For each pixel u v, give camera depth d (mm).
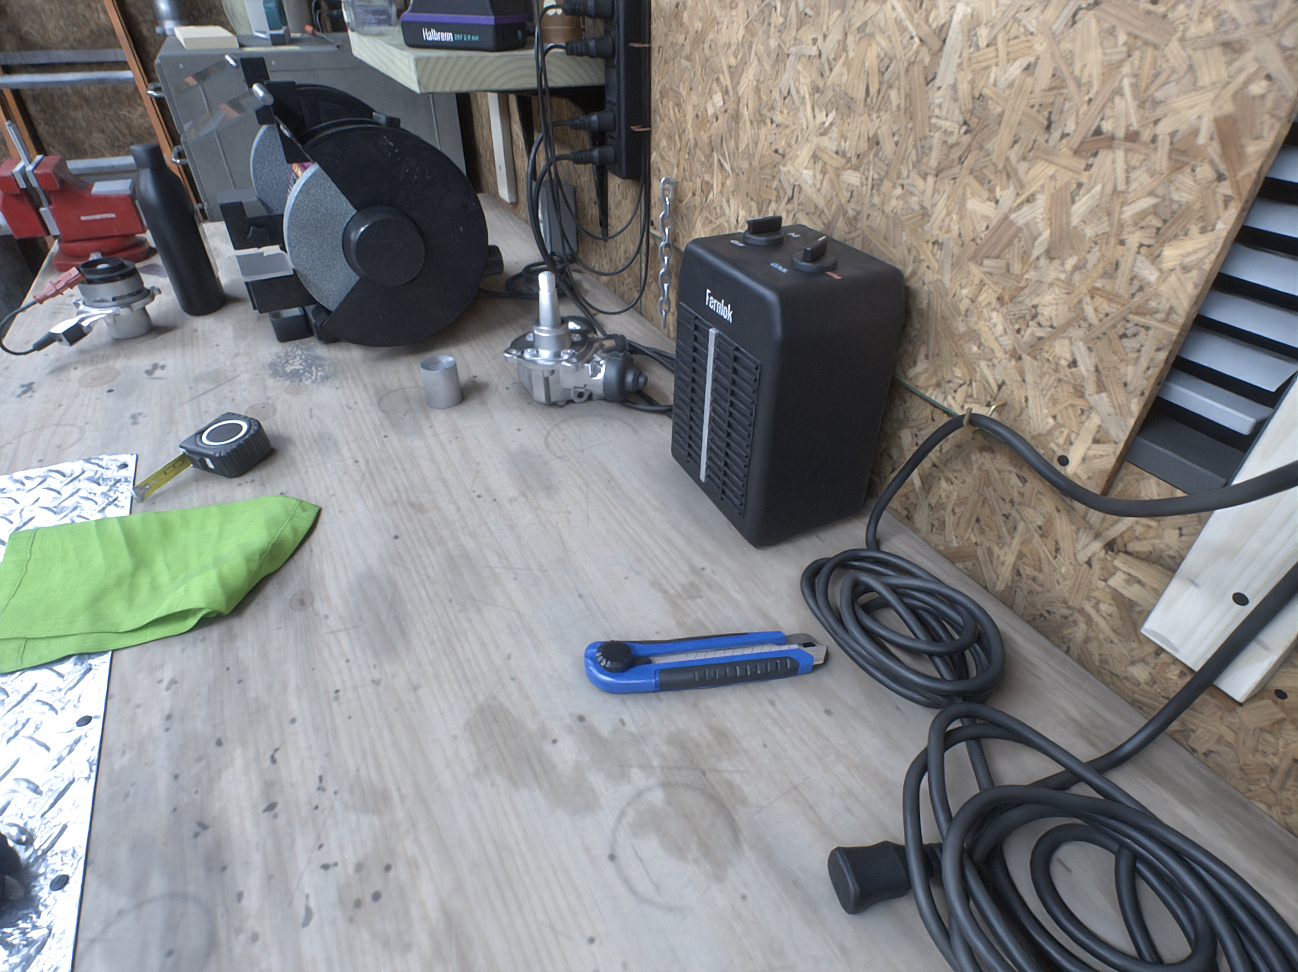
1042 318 458
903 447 618
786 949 362
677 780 437
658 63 787
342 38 1532
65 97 2927
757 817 418
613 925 370
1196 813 424
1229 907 344
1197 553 403
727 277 525
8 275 2865
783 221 666
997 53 438
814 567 582
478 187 1632
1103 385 434
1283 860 402
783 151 639
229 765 441
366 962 355
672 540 621
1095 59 389
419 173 793
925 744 459
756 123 663
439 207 823
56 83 2690
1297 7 311
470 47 808
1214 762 445
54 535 581
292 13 2434
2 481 677
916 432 600
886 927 371
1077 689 496
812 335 500
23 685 486
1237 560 385
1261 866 399
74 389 827
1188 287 378
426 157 788
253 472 696
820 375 524
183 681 493
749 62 648
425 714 473
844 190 585
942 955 343
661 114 810
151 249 1235
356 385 843
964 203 487
